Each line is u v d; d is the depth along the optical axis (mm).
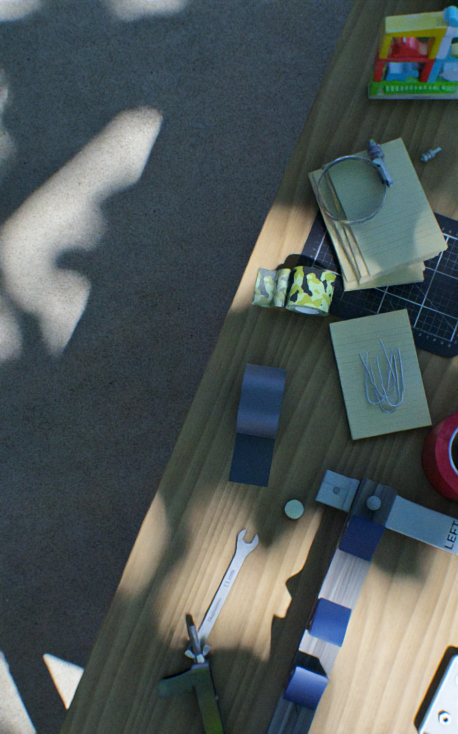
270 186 2228
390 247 1301
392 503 1276
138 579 1322
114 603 1318
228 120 2250
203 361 2174
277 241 1385
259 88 2260
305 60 2268
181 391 2165
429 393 1354
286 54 2271
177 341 2180
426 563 1323
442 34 1235
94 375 2171
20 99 2260
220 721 1256
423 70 1328
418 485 1337
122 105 2256
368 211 1309
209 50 2273
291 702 1243
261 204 2222
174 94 2259
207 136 2245
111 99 2258
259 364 1361
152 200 2225
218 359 1362
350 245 1314
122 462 2145
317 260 1378
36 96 2261
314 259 1379
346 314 1368
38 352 2179
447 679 1298
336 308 1369
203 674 1263
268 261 1381
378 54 1298
